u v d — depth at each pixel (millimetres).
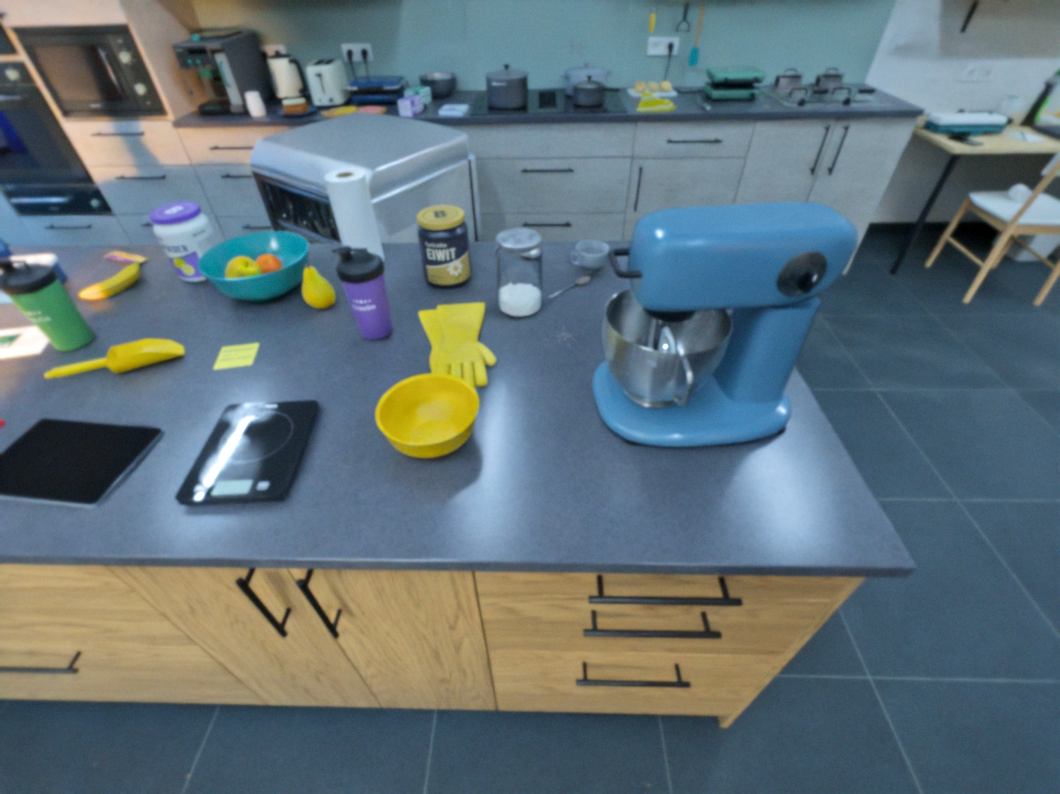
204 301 1222
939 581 1601
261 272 1233
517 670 1073
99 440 868
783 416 845
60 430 888
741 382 841
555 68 2869
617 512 747
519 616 889
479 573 786
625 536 717
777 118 2467
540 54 2825
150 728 1344
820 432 858
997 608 1533
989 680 1387
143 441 864
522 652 1003
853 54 2786
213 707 1379
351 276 967
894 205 3354
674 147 2589
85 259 1403
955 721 1317
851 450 2013
